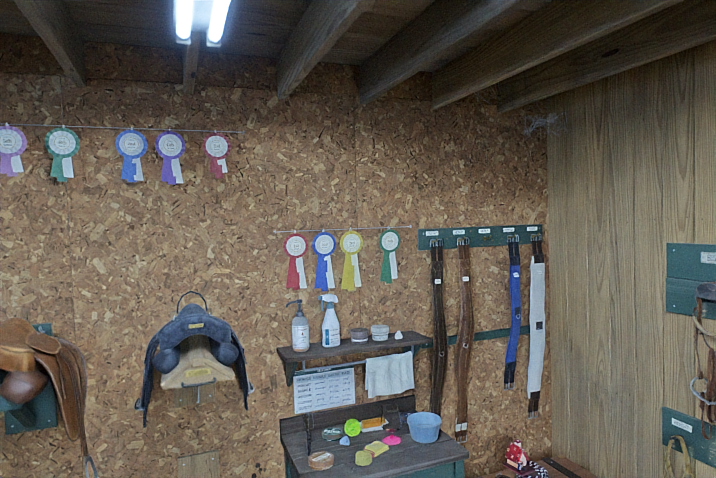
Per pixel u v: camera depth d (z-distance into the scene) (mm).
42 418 1858
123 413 1981
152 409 2021
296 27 1803
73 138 1843
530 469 2391
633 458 2297
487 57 2019
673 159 2048
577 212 2548
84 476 1936
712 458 1932
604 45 1946
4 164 1771
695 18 1608
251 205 2146
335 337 2176
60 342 1747
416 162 2438
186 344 1762
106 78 1927
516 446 2436
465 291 2483
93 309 1931
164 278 2024
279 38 1935
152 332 2012
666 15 1701
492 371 2643
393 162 2392
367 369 2205
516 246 2630
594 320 2476
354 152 2316
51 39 1407
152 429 2023
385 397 2411
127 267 1971
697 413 2001
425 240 2446
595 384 2488
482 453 2633
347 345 2190
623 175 2278
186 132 2039
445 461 1965
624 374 2323
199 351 1637
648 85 2139
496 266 2633
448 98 2314
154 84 1989
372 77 2158
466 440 2587
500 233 2612
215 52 2083
